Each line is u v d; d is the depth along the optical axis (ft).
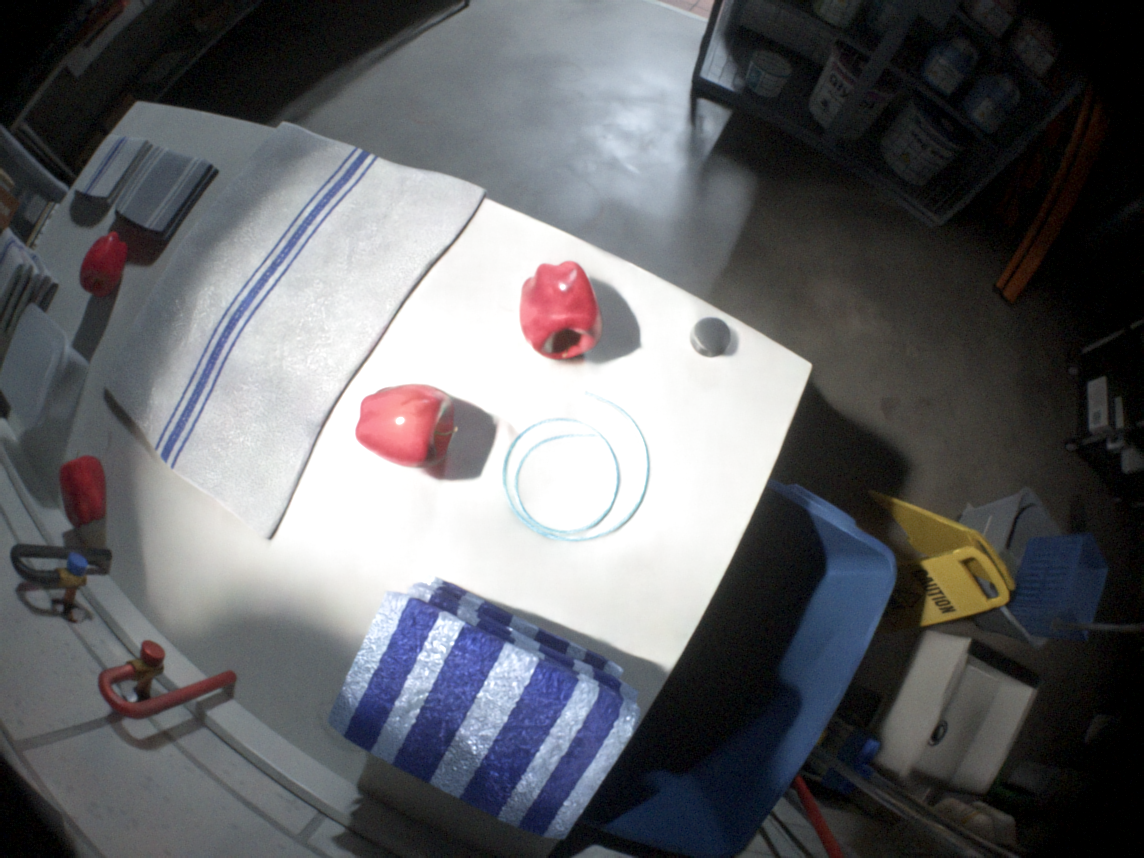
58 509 1.573
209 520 1.604
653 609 1.583
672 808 2.207
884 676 4.247
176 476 1.629
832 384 4.798
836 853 1.572
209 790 0.997
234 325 1.724
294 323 1.725
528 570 1.601
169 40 5.150
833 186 5.273
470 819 1.431
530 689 1.035
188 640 1.515
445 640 1.056
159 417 1.650
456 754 1.019
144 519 1.594
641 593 1.592
